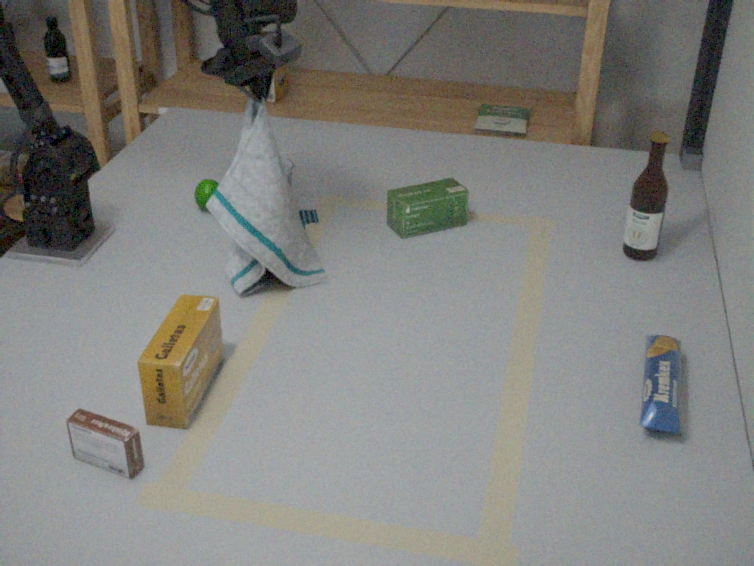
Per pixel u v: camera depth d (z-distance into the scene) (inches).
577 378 52.93
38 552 41.65
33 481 45.43
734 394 51.87
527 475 46.20
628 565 41.42
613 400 51.29
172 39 105.63
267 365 53.62
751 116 58.60
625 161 78.38
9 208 104.71
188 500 44.45
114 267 62.69
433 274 62.42
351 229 67.64
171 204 70.66
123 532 42.71
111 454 45.30
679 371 51.03
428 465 46.72
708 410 50.66
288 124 84.38
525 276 62.33
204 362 50.43
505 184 74.32
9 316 57.56
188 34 103.09
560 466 46.78
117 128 113.10
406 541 42.44
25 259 63.26
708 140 74.93
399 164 77.32
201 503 44.30
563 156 79.10
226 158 77.92
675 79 95.59
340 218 69.07
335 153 79.06
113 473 45.97
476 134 87.82
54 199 61.37
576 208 70.91
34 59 107.03
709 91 74.97
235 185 56.49
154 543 42.17
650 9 92.69
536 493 45.15
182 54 104.30
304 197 71.93
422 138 82.02
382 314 58.25
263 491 45.04
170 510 43.90
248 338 55.86
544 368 53.70
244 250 60.03
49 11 107.24
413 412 50.21
